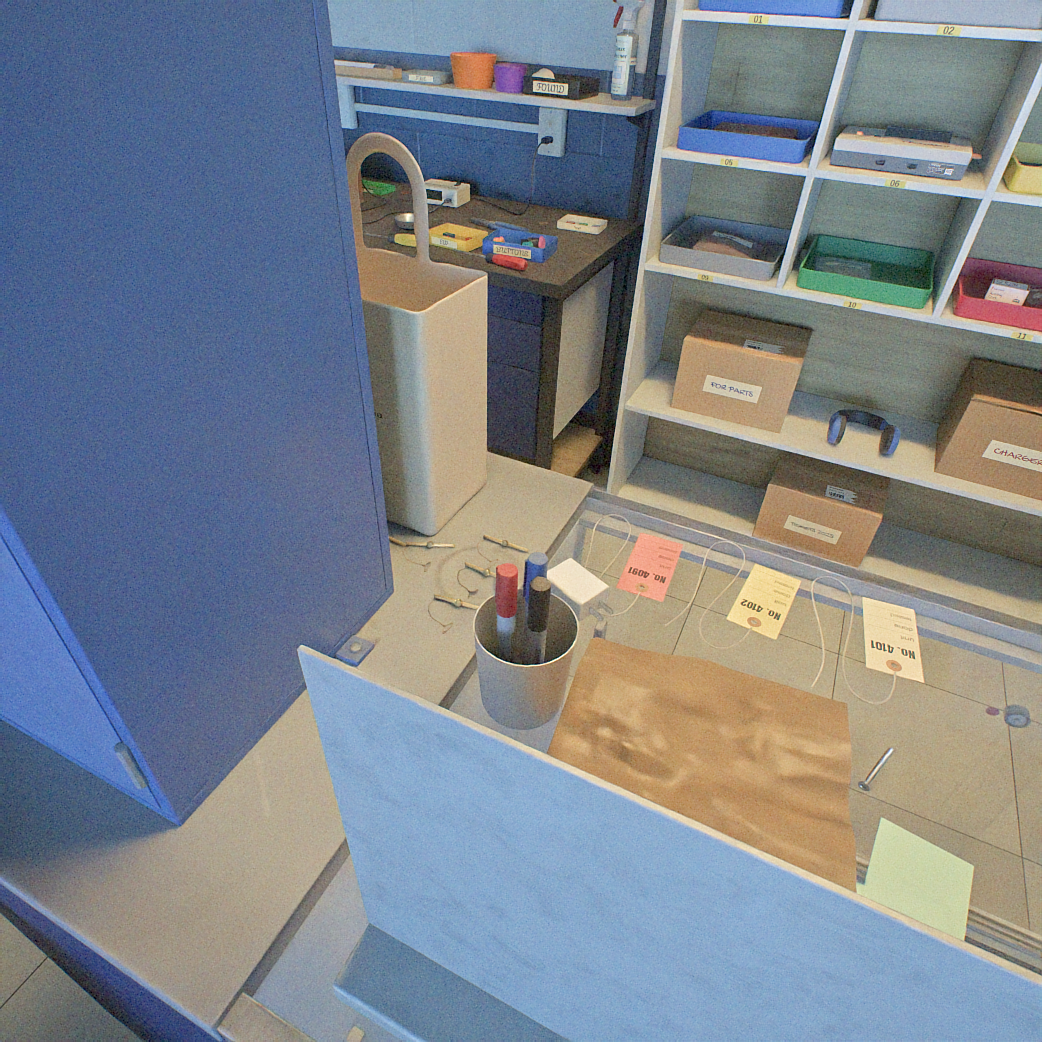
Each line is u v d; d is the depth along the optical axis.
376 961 0.372
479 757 0.223
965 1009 0.183
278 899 0.414
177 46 0.287
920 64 1.474
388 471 0.661
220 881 0.420
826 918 0.188
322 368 0.435
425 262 0.641
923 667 1.779
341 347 0.446
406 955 0.375
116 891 0.414
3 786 0.464
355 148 0.610
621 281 1.987
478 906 0.298
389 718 0.236
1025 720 0.671
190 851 0.434
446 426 0.637
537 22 1.764
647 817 0.199
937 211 1.605
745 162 1.427
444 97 1.977
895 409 1.897
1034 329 1.384
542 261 1.604
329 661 0.234
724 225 1.814
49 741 0.473
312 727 0.508
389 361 0.581
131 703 0.374
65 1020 1.121
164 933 0.397
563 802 0.215
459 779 0.238
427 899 0.321
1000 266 1.599
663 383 1.996
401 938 0.375
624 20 1.581
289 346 0.402
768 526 1.966
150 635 0.372
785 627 1.873
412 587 0.629
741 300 1.915
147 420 0.329
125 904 0.408
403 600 0.615
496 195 2.074
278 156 0.352
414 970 0.369
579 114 1.844
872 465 1.687
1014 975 0.166
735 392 1.777
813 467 1.963
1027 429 1.525
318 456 0.459
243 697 0.464
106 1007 0.863
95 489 0.315
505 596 0.455
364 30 1.971
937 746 1.592
